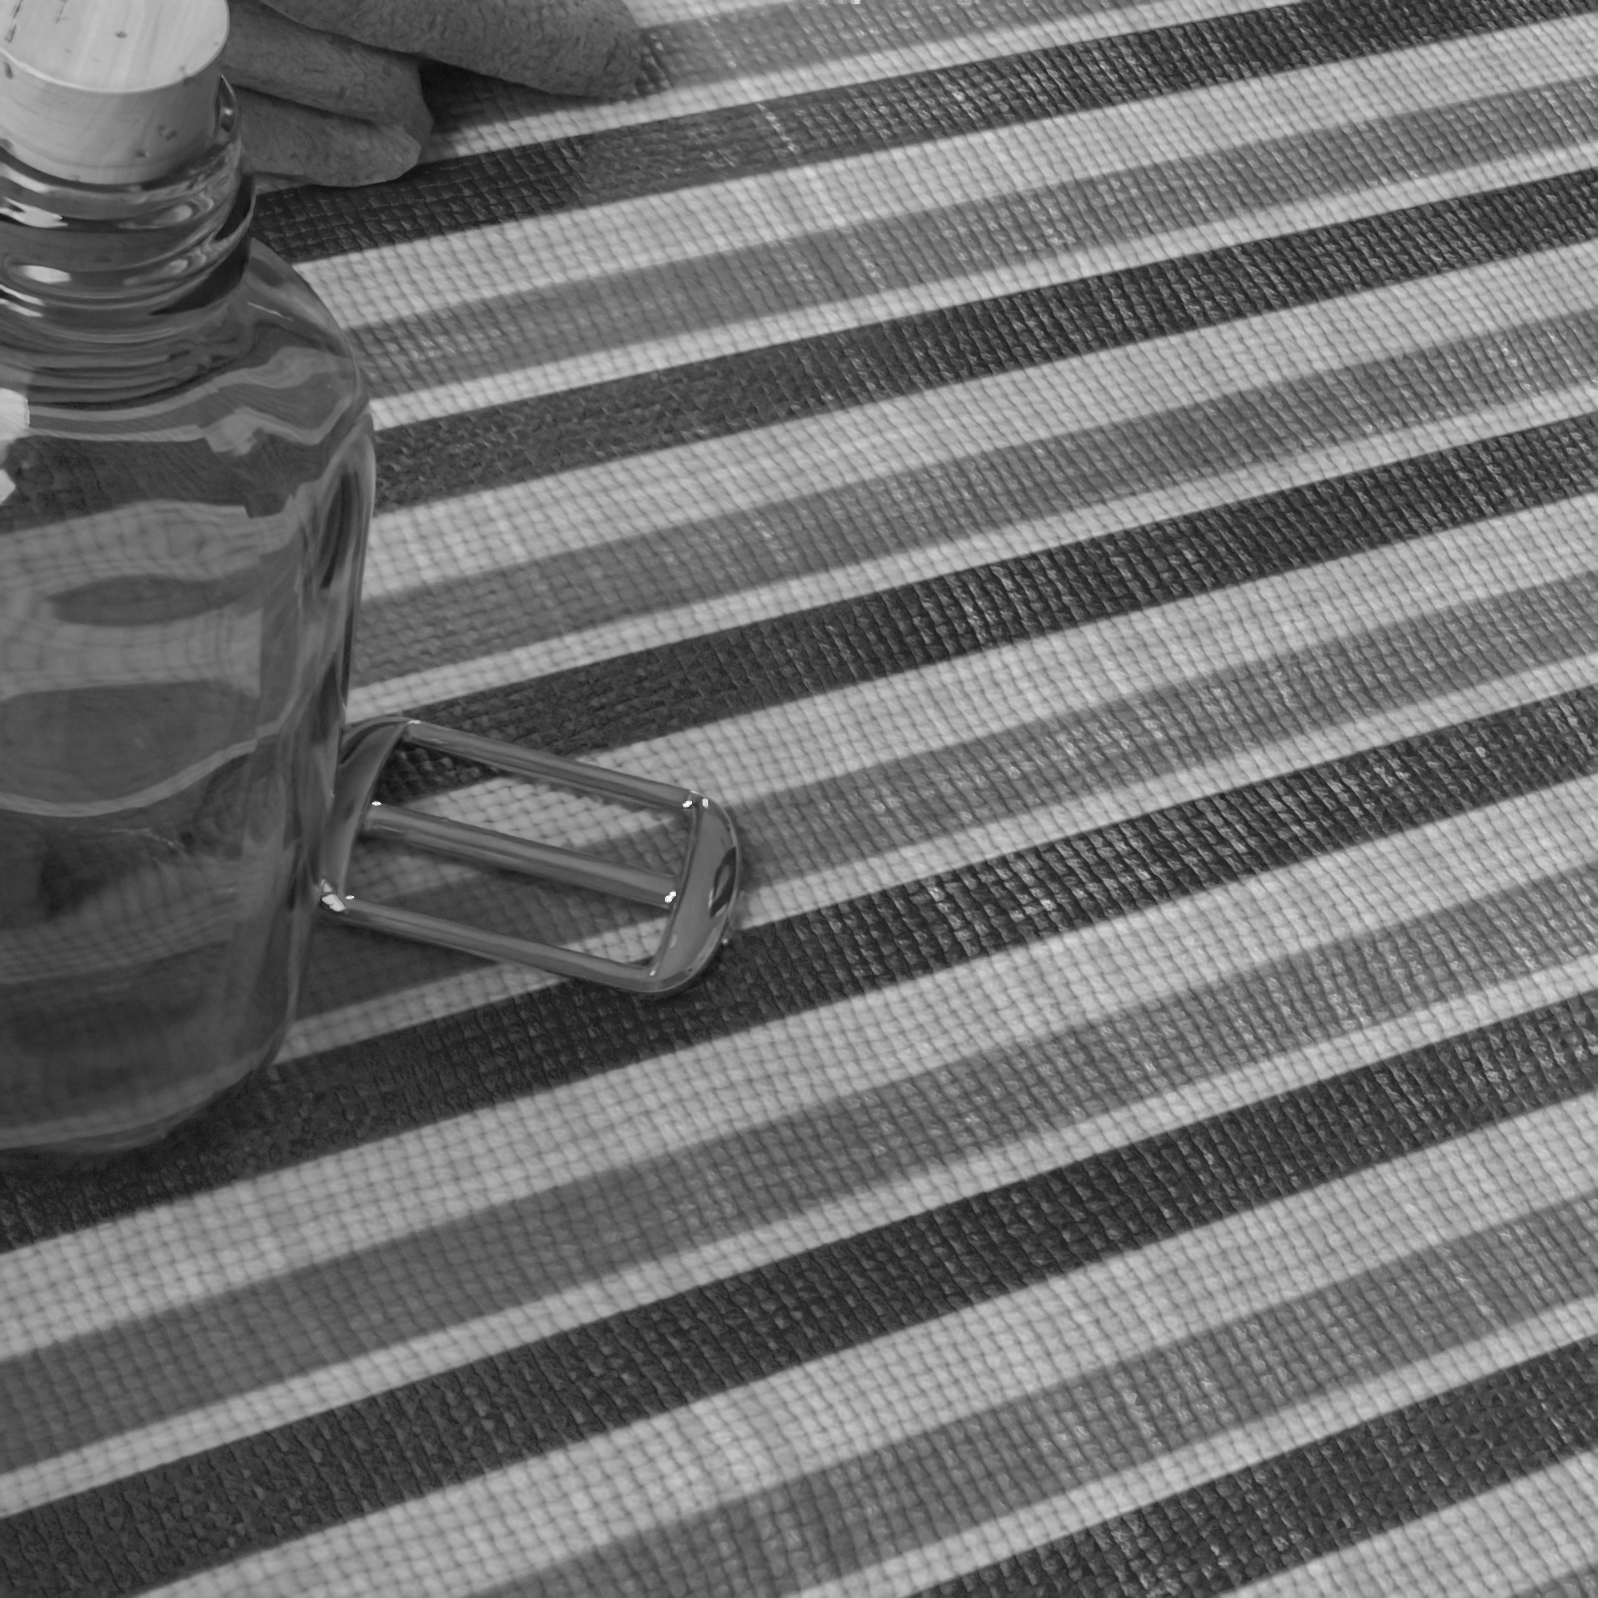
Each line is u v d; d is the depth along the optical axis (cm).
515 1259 35.8
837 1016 38.2
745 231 44.0
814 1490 35.2
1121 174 46.0
